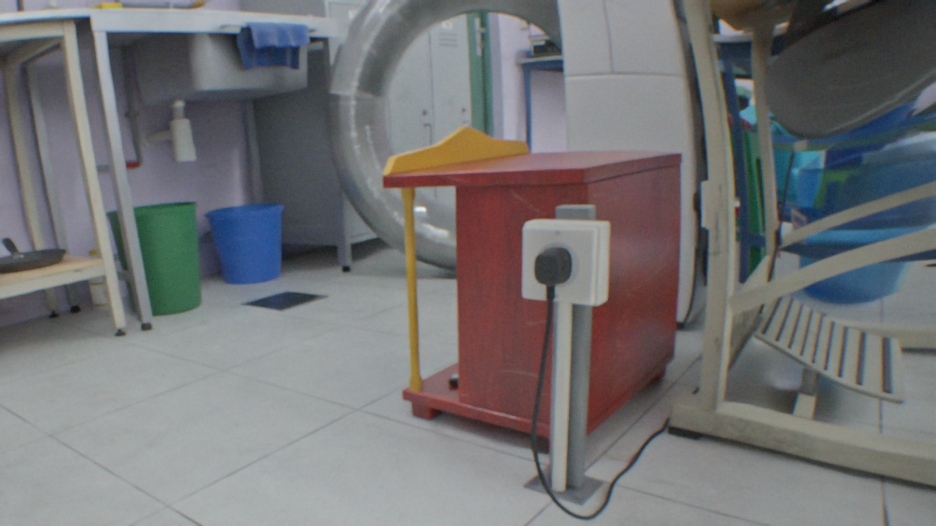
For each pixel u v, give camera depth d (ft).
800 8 3.289
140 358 5.186
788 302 3.658
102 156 7.254
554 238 2.341
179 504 2.932
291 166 8.323
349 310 6.000
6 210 6.630
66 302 7.252
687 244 4.264
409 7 5.922
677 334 4.451
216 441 3.534
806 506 2.225
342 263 7.762
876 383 2.723
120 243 6.338
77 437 3.783
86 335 6.074
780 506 2.295
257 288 7.391
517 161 3.224
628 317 3.064
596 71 4.350
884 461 2.266
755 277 3.623
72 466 3.420
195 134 8.036
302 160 8.151
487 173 2.776
